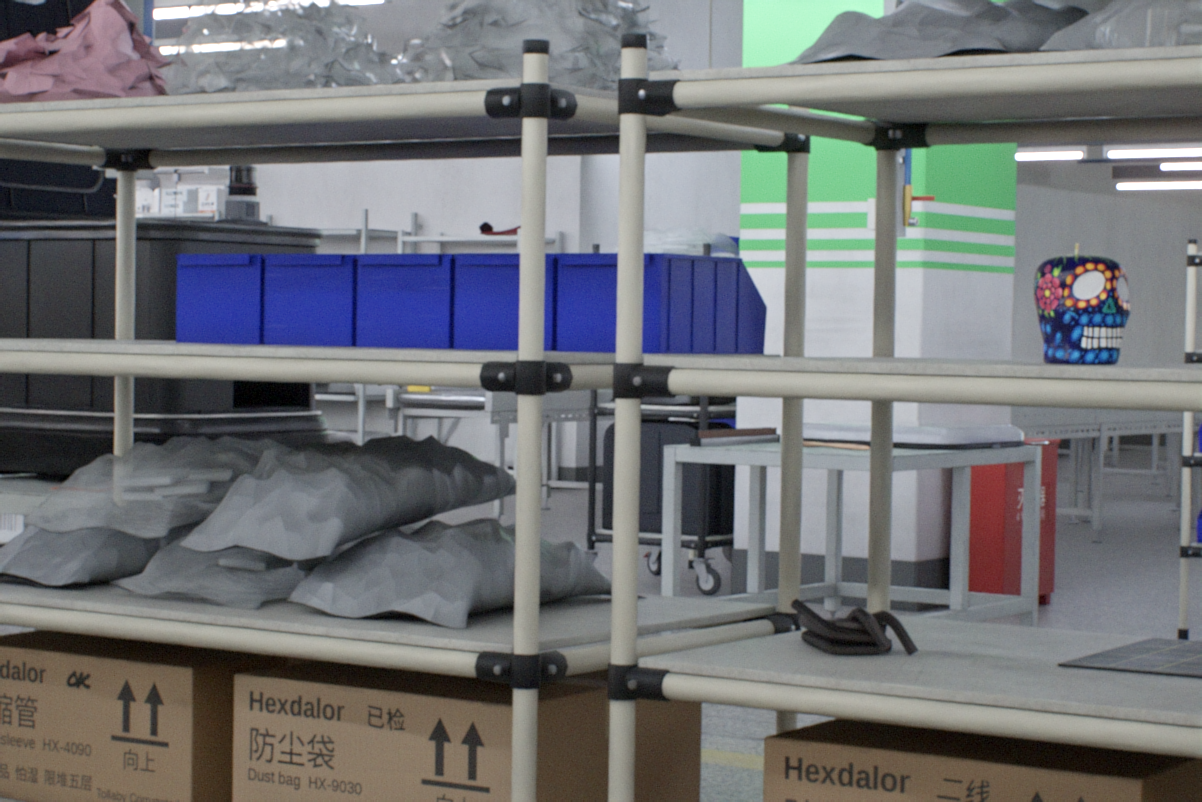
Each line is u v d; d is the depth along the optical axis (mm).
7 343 3305
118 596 3304
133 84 3534
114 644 3460
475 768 2999
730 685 2697
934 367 2571
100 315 5217
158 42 14134
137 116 3154
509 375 2843
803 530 9030
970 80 2530
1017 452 7784
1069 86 2475
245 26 13746
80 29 3594
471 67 15597
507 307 3232
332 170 16215
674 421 9559
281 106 3027
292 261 3416
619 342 2766
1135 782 2548
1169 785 2608
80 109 3228
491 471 3335
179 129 3528
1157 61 2429
